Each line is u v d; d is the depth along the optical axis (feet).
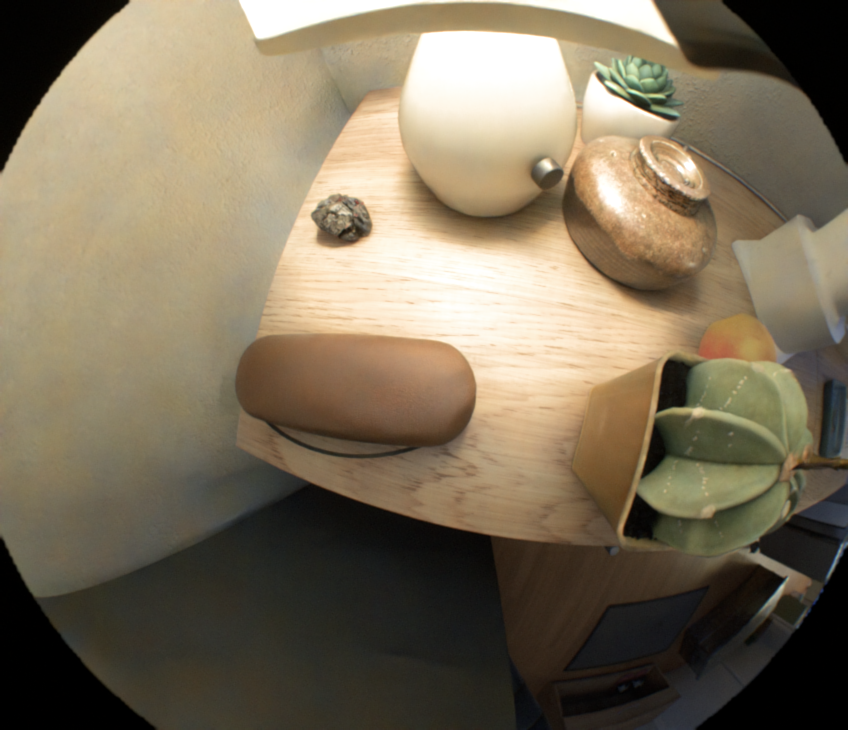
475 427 0.489
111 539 0.241
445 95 0.266
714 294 0.430
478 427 0.488
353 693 0.231
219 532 0.591
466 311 0.525
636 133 0.369
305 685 0.218
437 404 0.381
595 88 0.353
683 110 0.395
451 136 0.318
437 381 0.390
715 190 0.453
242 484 0.769
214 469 0.640
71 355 0.212
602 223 0.383
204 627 0.246
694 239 0.305
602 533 0.410
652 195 0.317
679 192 0.270
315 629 0.385
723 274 0.428
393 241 0.575
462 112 0.279
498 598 0.612
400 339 0.435
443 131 0.316
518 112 0.263
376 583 0.621
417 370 0.398
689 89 0.299
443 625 0.484
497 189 0.399
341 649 0.347
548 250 0.516
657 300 0.460
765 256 0.321
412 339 0.436
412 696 0.247
